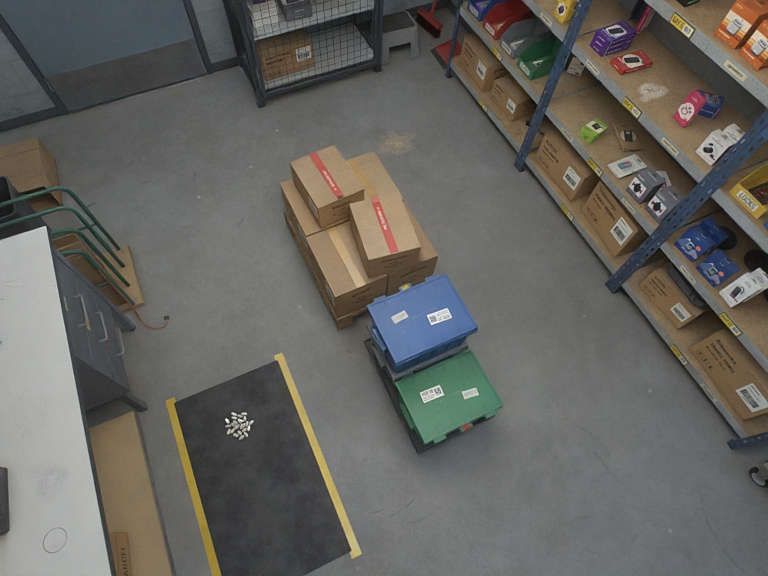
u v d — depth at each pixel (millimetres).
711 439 2461
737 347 2274
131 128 3381
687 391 2574
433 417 2144
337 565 2183
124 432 2251
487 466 2386
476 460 2398
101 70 3287
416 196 3144
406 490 2331
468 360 2268
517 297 2817
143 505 2111
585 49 2383
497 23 3093
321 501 2298
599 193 2716
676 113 2151
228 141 3339
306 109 3490
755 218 1926
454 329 2105
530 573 2179
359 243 2414
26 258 1853
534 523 2273
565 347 2679
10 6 2780
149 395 2524
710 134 1992
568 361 2642
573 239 3008
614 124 2673
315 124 3424
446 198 3140
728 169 1922
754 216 1927
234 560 2181
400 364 2055
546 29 2910
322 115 3465
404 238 2327
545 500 2319
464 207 3109
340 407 2509
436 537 2240
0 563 1389
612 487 2350
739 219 1959
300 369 2600
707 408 2534
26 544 1412
